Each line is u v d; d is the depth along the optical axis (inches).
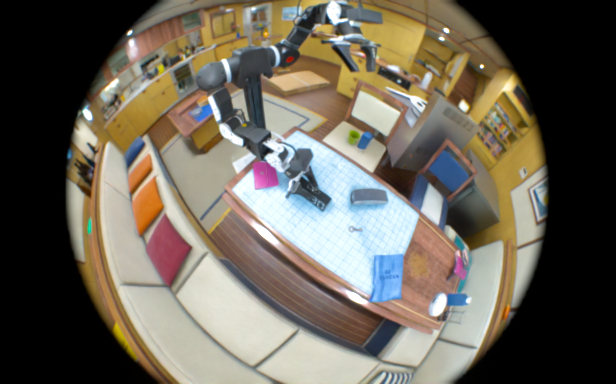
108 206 17.42
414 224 25.63
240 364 17.92
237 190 26.21
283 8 81.04
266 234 24.90
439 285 19.79
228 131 19.12
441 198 40.72
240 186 26.59
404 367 17.03
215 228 50.63
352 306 42.18
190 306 24.00
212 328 22.45
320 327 38.34
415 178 48.57
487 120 33.35
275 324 25.77
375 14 5.66
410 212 26.70
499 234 25.71
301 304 42.11
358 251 23.18
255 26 172.23
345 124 51.69
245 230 51.62
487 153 41.89
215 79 14.23
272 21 101.56
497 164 37.78
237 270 42.07
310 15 10.08
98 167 18.24
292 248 22.98
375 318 39.59
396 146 52.49
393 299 19.42
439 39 56.75
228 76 15.22
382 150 47.90
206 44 75.82
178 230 32.58
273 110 79.61
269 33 119.45
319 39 105.45
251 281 42.73
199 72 12.42
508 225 21.74
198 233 39.58
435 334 21.31
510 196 24.30
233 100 84.51
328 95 91.25
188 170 59.87
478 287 19.97
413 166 53.65
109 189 20.42
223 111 18.07
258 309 27.15
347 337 36.27
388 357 20.21
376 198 24.41
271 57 16.61
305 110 80.94
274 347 22.64
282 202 25.92
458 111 26.04
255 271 45.86
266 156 19.68
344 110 84.52
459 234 46.97
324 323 39.12
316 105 84.39
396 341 23.32
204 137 55.88
